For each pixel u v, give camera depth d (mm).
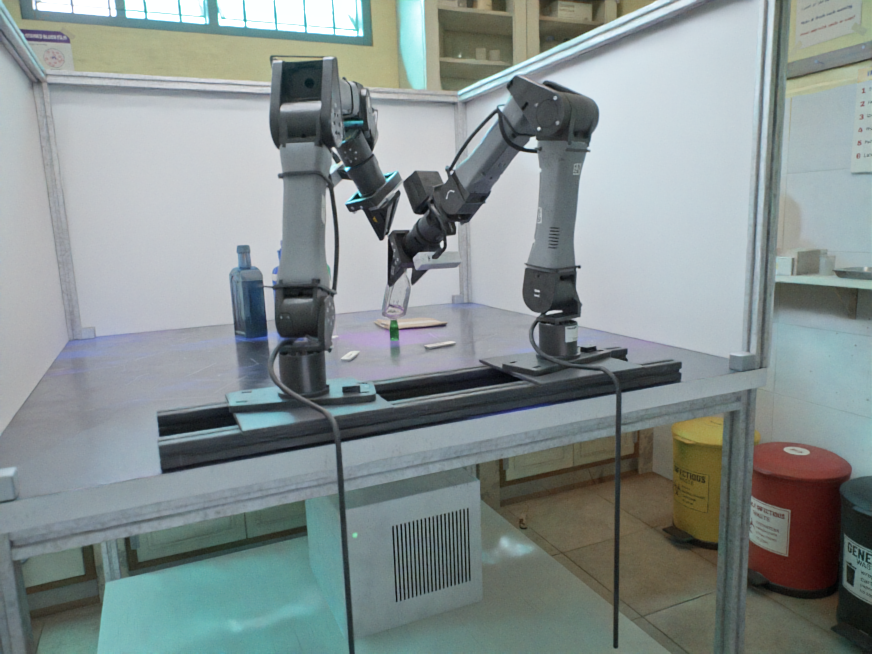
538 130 928
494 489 2566
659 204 1274
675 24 1191
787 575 1925
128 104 1624
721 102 1115
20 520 658
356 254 1924
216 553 2157
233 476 741
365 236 1927
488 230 1924
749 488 1126
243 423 761
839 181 1981
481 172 1057
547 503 2615
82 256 1631
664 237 1271
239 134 1741
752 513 1990
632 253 1360
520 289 1791
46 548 681
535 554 1781
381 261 1959
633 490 2708
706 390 1034
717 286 1164
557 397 929
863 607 1691
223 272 1776
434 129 1968
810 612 1854
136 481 699
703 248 1185
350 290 1932
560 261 966
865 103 1874
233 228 1770
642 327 1356
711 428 2210
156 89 1636
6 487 650
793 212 2132
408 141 1939
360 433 811
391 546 1449
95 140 1606
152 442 817
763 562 1971
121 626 1528
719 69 1112
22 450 806
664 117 1239
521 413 893
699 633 1779
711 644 1732
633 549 2233
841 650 1692
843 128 1953
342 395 831
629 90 1318
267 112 1762
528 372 941
